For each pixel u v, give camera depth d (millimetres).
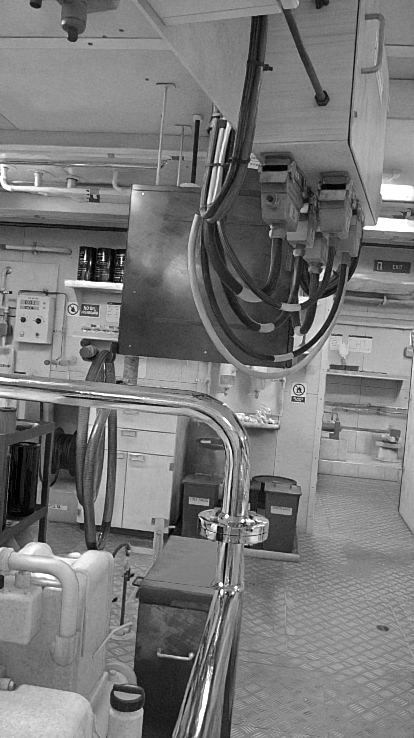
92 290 4594
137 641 1916
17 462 2507
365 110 1071
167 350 1930
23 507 2518
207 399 960
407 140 2083
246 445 954
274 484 3963
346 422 7872
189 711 611
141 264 1938
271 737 1985
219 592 940
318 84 881
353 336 7851
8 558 1272
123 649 2507
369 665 2536
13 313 4738
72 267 4692
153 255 1933
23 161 2920
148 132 2595
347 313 7821
